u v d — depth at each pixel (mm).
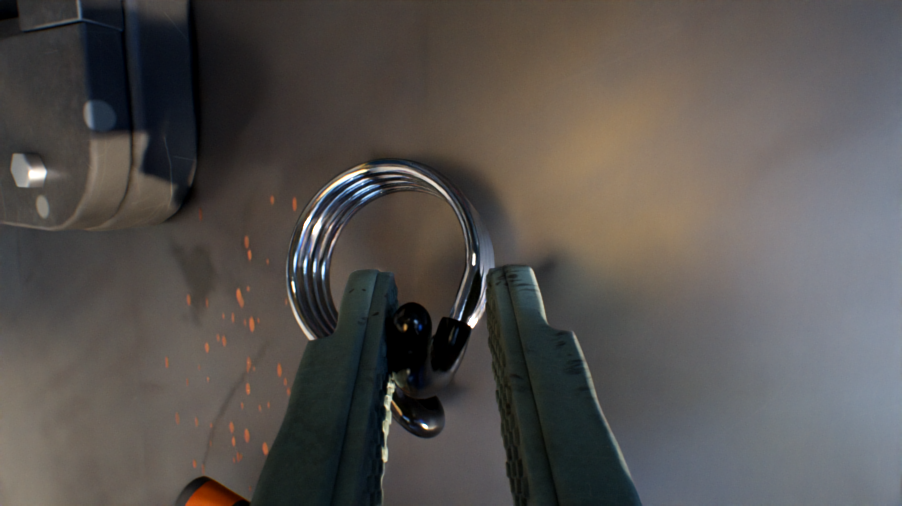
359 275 107
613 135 122
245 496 210
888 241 101
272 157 174
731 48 108
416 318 90
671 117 116
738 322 116
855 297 105
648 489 131
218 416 210
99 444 260
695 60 112
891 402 105
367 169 131
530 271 108
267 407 195
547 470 64
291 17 161
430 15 139
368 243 161
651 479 130
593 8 120
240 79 176
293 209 174
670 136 116
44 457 292
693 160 115
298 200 172
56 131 163
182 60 178
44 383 278
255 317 191
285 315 183
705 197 115
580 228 129
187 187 192
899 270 101
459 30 136
